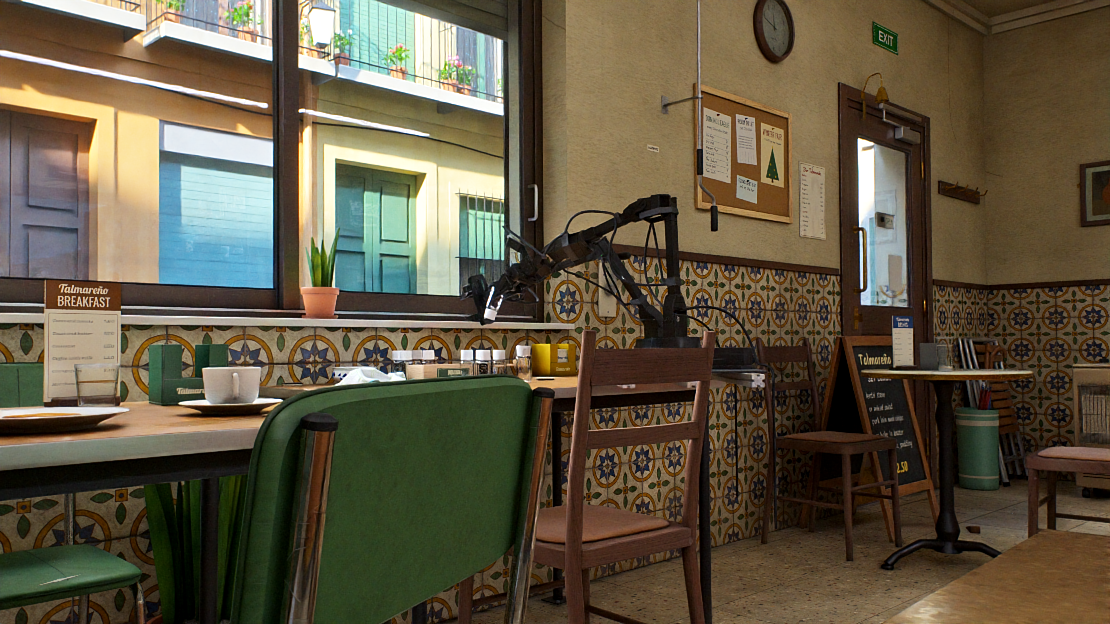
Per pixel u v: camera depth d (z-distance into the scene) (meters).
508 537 0.803
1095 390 4.941
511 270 2.469
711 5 3.874
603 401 2.297
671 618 2.807
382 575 0.608
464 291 2.717
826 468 4.206
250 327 2.379
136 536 2.168
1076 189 5.602
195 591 2.084
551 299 3.274
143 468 1.059
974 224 5.841
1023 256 5.807
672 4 3.683
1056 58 5.697
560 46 3.261
